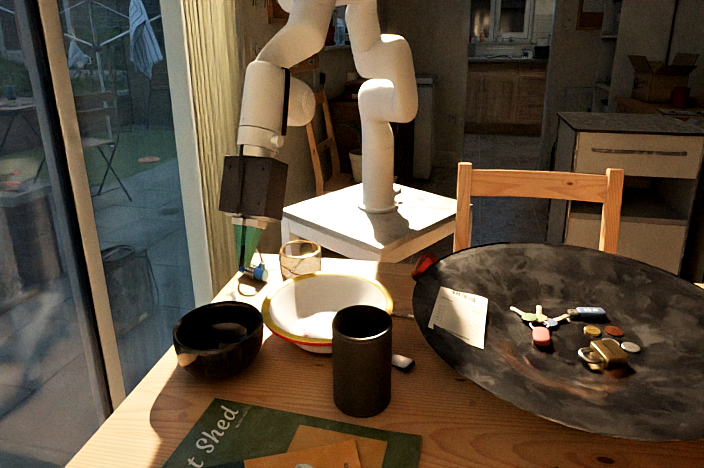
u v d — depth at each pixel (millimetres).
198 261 1741
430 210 1379
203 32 1580
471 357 604
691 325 689
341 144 3020
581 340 698
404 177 3680
